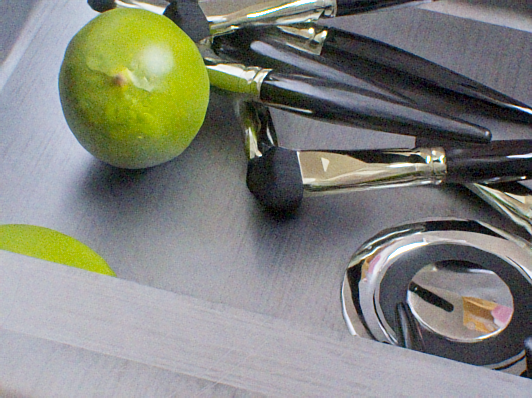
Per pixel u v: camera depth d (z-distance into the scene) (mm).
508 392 279
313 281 560
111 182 591
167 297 290
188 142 580
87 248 497
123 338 282
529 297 562
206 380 276
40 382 271
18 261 294
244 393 274
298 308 550
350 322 545
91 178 592
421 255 574
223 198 589
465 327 545
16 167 593
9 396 269
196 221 579
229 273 560
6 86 628
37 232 491
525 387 281
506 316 551
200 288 554
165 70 553
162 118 556
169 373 276
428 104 640
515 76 659
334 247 574
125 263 560
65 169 594
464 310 551
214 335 284
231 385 276
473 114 638
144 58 550
